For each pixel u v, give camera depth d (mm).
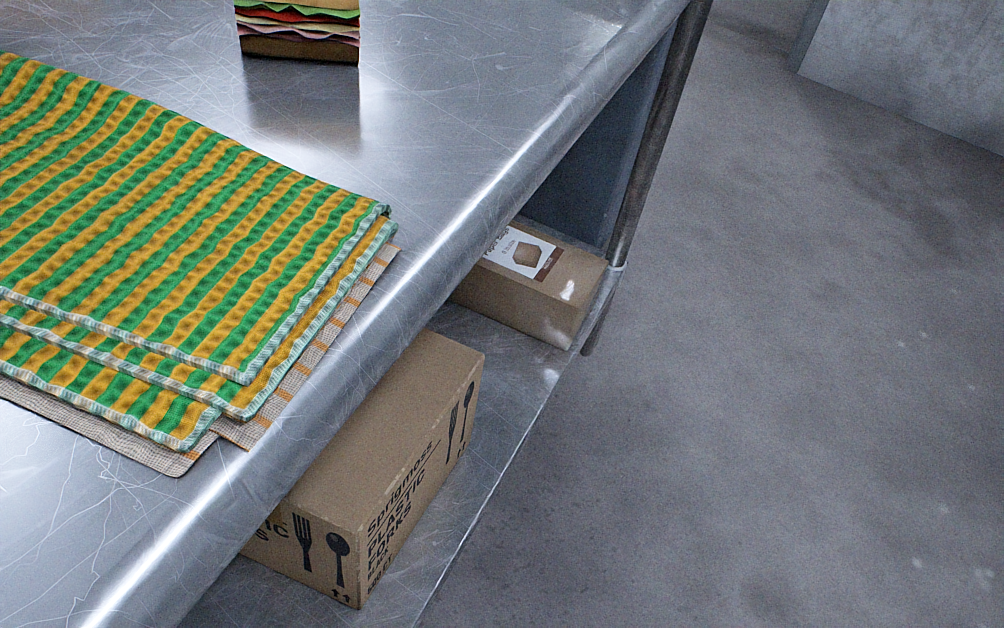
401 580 972
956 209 2393
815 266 2041
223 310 307
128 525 261
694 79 2565
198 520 271
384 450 854
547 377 1240
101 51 424
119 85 409
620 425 1551
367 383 346
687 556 1390
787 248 2066
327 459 832
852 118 2633
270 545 892
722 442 1581
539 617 1257
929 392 1818
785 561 1429
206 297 309
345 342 334
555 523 1375
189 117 405
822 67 2713
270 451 297
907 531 1537
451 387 931
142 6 461
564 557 1336
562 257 1277
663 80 1167
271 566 937
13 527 252
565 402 1558
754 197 2189
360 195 372
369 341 343
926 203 2376
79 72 409
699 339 1763
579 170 1626
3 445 269
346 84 455
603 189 1638
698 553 1399
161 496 270
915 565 1488
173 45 443
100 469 271
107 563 251
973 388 1863
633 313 1771
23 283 294
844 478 1590
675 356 1711
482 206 418
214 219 338
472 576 1277
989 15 2428
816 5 2579
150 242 321
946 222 2330
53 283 297
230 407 284
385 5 525
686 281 1886
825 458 1614
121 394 282
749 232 2075
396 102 455
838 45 2646
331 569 874
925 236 2254
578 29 565
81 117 359
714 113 2448
